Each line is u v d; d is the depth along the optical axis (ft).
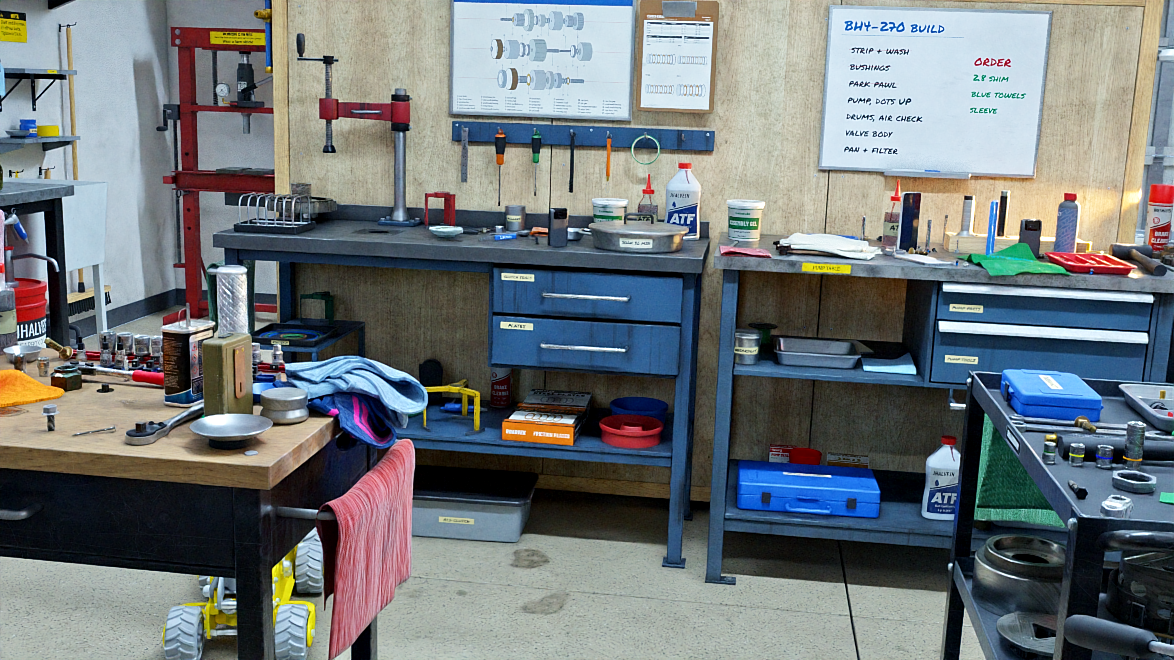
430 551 11.211
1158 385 6.496
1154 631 6.171
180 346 5.326
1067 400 5.980
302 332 11.761
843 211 11.685
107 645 9.134
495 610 9.994
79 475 4.838
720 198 11.827
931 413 11.943
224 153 22.143
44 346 14.440
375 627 6.375
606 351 10.557
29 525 4.915
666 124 11.762
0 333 6.220
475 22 11.791
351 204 12.305
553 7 11.658
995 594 6.307
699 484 12.422
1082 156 11.277
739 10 11.459
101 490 4.837
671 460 10.886
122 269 20.805
